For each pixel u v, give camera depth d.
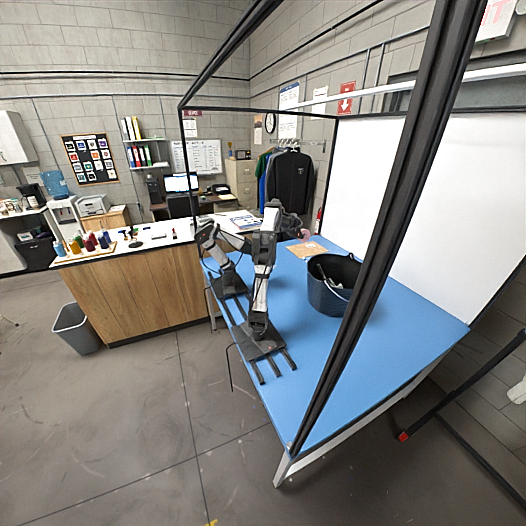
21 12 1.836
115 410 1.327
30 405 1.306
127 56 2.419
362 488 0.991
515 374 1.012
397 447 1.142
